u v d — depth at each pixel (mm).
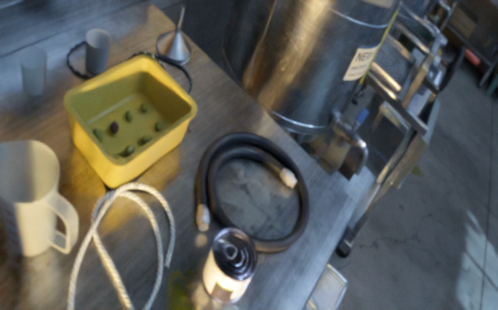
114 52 827
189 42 959
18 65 694
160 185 672
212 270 563
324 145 1419
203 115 822
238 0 1110
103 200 601
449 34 4955
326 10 934
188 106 725
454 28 4405
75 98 626
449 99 3765
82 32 824
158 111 768
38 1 703
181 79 863
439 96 3692
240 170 771
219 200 706
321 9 935
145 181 664
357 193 2006
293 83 1056
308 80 1046
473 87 4331
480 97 4240
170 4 1136
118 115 721
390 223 2250
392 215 2301
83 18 835
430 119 1635
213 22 1424
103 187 622
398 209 2359
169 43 882
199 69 910
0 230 505
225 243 580
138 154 601
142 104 745
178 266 596
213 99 866
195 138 773
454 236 2434
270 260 672
